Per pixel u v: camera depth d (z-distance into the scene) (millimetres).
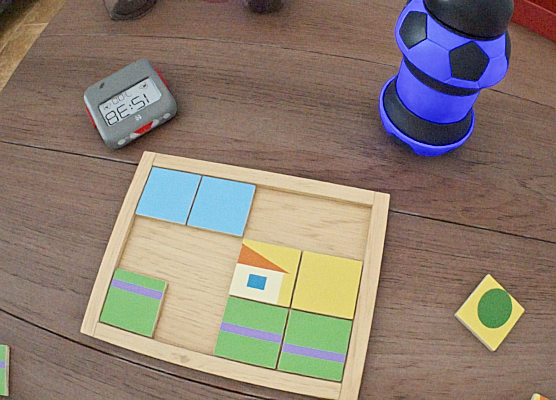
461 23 246
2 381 294
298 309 328
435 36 264
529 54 467
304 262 342
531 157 397
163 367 314
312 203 371
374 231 352
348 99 426
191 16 489
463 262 350
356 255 350
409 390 304
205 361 307
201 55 457
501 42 260
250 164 393
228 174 376
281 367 306
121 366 313
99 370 311
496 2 230
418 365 313
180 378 311
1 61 1534
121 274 337
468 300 329
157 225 363
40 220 370
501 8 232
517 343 316
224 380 310
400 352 318
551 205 372
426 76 295
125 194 381
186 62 452
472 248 355
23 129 420
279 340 315
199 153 399
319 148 400
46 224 368
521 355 311
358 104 423
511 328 322
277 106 422
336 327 319
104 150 403
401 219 368
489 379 304
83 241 361
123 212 361
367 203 363
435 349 318
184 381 309
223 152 399
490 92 434
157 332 323
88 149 404
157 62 454
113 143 384
